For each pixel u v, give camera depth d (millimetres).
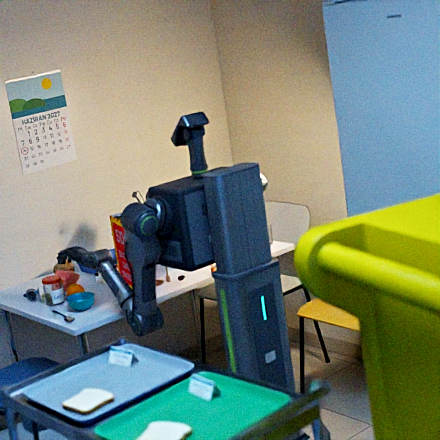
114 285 3203
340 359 4250
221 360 4471
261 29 4258
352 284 1909
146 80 4289
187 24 4426
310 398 1886
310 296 4401
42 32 3934
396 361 1896
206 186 2838
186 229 2870
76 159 4066
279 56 4201
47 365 3612
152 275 2984
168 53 4362
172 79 4384
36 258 3965
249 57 4369
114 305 3369
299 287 4121
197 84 4482
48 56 3957
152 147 4328
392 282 1634
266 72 4296
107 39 4143
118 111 4198
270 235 4361
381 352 1945
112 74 4168
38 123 3939
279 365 2949
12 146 3869
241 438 1759
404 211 1922
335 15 3033
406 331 1835
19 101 3877
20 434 3014
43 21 3935
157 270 3750
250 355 2875
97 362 2479
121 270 3578
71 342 4096
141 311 3042
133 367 2421
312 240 1876
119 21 4179
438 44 2731
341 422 3626
